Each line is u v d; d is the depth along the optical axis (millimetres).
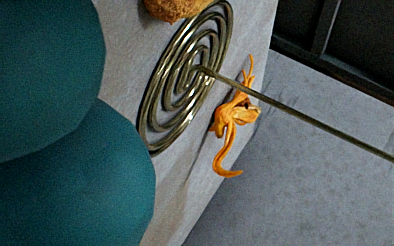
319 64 1861
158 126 252
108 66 190
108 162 60
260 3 332
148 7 193
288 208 486
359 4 1679
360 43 1784
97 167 59
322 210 493
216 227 460
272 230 471
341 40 1803
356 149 539
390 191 521
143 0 193
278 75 566
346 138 262
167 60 228
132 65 207
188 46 247
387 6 1650
